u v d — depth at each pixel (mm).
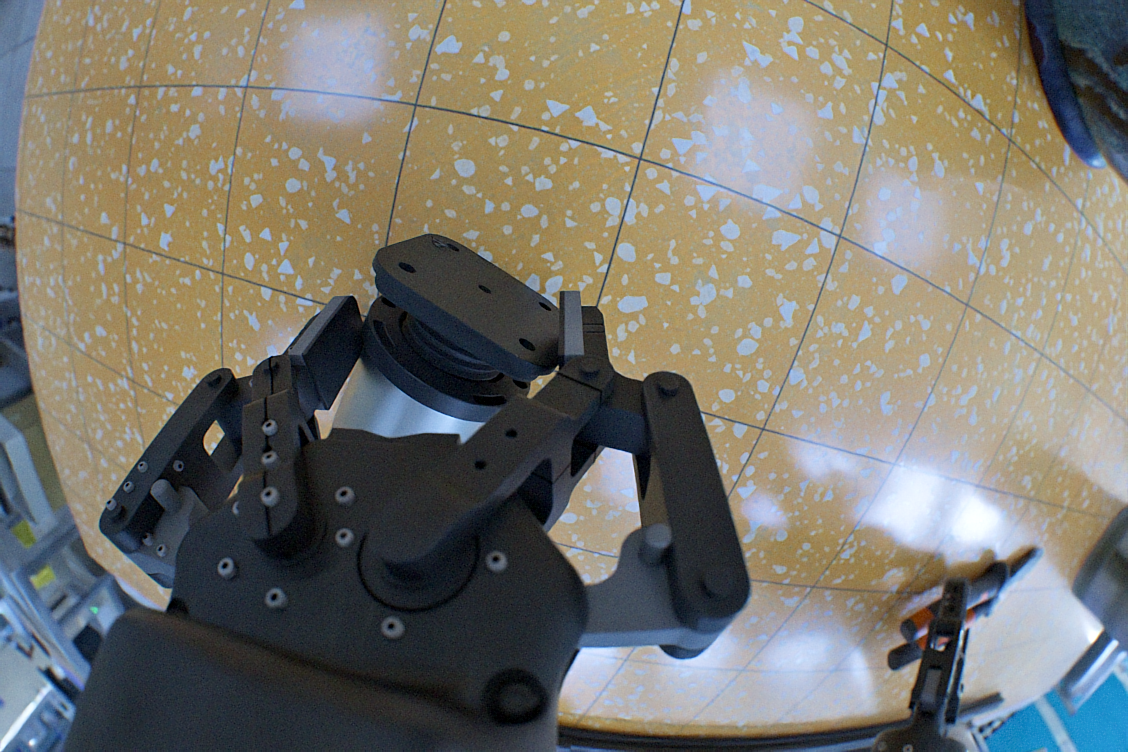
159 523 73
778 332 181
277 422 84
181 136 170
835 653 253
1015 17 108
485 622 58
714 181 164
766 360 185
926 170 149
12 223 1108
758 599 233
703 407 195
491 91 159
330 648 53
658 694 274
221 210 182
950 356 175
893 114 143
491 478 73
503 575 64
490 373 153
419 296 118
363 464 83
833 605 234
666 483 77
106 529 62
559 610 60
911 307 170
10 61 828
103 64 155
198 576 59
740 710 282
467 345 125
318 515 71
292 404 93
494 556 66
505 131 164
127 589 335
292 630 54
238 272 192
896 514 208
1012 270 156
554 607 60
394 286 118
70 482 281
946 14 120
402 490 68
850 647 250
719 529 68
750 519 213
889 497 204
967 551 216
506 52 154
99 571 1897
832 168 156
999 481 196
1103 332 153
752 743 293
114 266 198
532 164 168
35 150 174
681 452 83
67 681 1359
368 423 142
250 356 207
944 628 178
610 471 209
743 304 179
